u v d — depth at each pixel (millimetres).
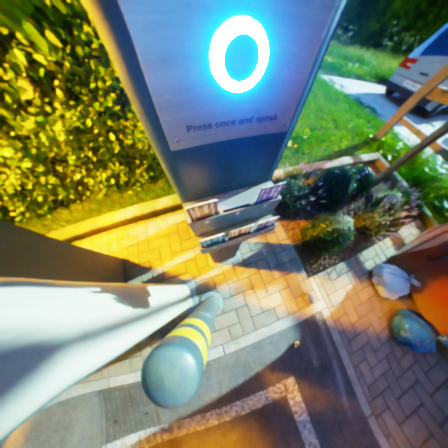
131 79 89
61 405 669
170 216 1299
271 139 190
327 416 712
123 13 56
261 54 95
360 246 1243
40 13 413
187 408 732
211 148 174
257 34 81
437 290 804
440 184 1400
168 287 702
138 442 627
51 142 754
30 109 552
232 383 808
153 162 1198
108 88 648
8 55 440
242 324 964
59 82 572
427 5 6188
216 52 86
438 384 775
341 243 934
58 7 402
